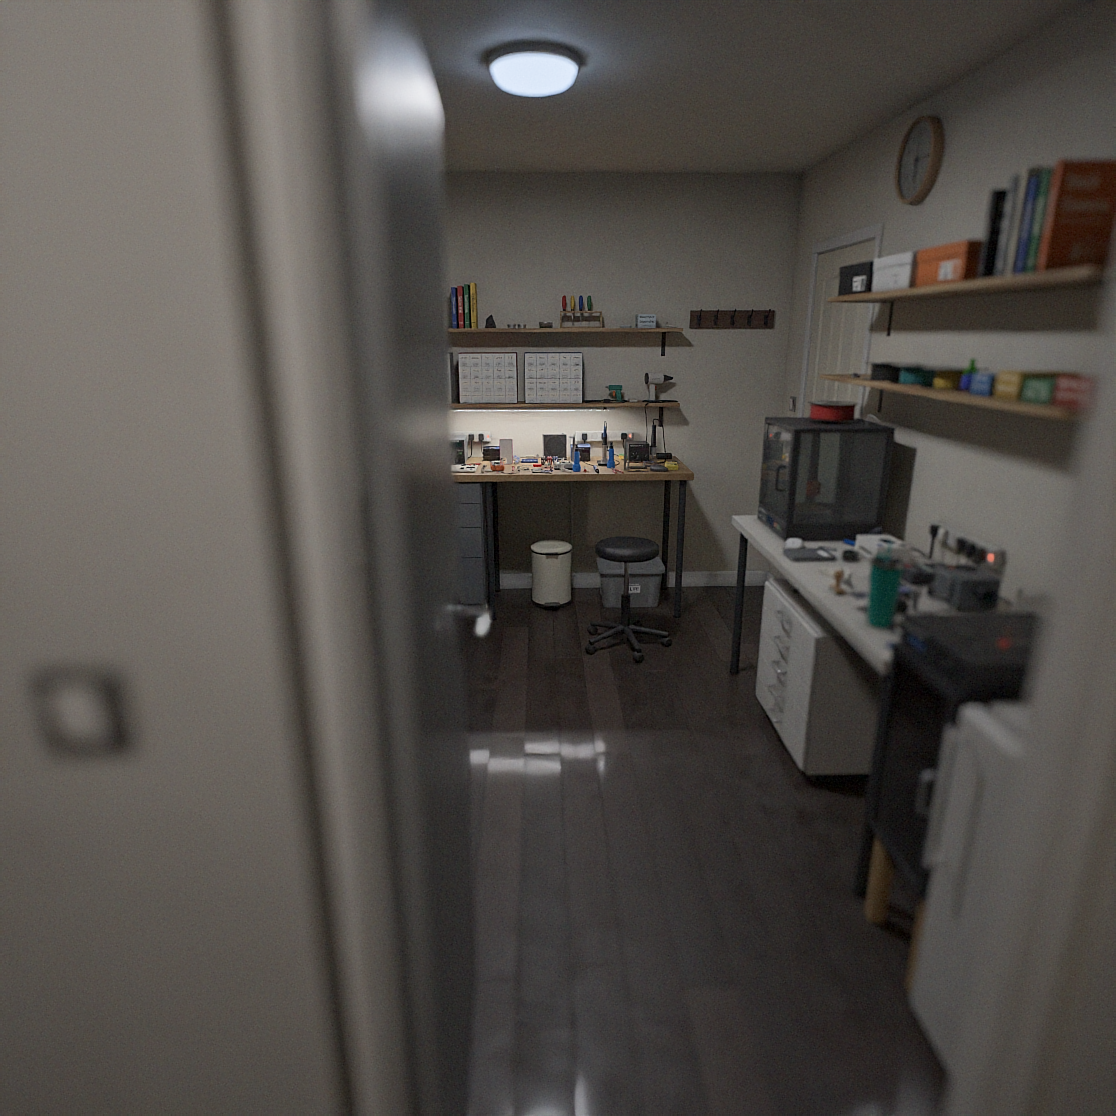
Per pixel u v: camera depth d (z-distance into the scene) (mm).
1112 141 1928
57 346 645
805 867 2323
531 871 2309
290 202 617
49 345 644
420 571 986
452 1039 1285
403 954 986
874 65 2483
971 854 1536
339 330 701
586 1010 1836
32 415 661
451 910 1315
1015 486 2337
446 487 1386
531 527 4748
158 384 657
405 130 928
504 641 4023
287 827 795
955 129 2651
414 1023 1021
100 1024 866
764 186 4202
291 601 764
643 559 3688
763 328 4430
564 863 2343
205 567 707
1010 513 2363
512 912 2145
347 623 765
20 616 716
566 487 4678
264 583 714
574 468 4106
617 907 2163
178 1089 899
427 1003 1013
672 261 4305
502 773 2820
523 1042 1753
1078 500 810
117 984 849
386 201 773
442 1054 1128
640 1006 1846
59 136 598
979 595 2223
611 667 3708
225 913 825
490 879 2275
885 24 2151
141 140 601
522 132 3311
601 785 2745
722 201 4219
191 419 666
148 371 653
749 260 4315
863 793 2695
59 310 636
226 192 614
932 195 2810
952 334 2684
